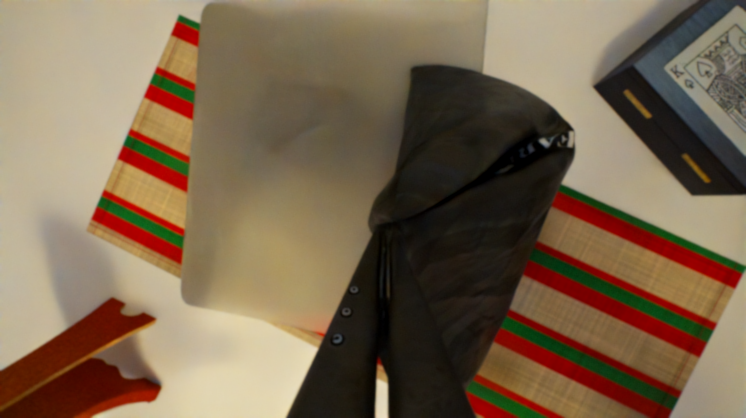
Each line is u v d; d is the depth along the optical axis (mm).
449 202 142
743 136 185
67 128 258
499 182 156
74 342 210
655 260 222
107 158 255
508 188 155
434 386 62
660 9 224
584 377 226
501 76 232
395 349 72
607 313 225
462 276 165
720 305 219
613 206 227
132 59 253
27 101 260
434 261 148
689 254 221
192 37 247
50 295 259
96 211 253
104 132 255
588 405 226
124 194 252
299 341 244
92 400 210
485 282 174
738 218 221
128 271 254
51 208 259
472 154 124
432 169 119
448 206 141
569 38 228
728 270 219
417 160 124
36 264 260
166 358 252
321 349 71
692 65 187
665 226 224
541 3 230
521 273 189
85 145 256
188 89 247
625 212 224
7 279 262
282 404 245
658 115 199
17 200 261
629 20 225
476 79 160
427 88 170
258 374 247
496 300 183
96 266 256
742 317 221
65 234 258
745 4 184
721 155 186
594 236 225
